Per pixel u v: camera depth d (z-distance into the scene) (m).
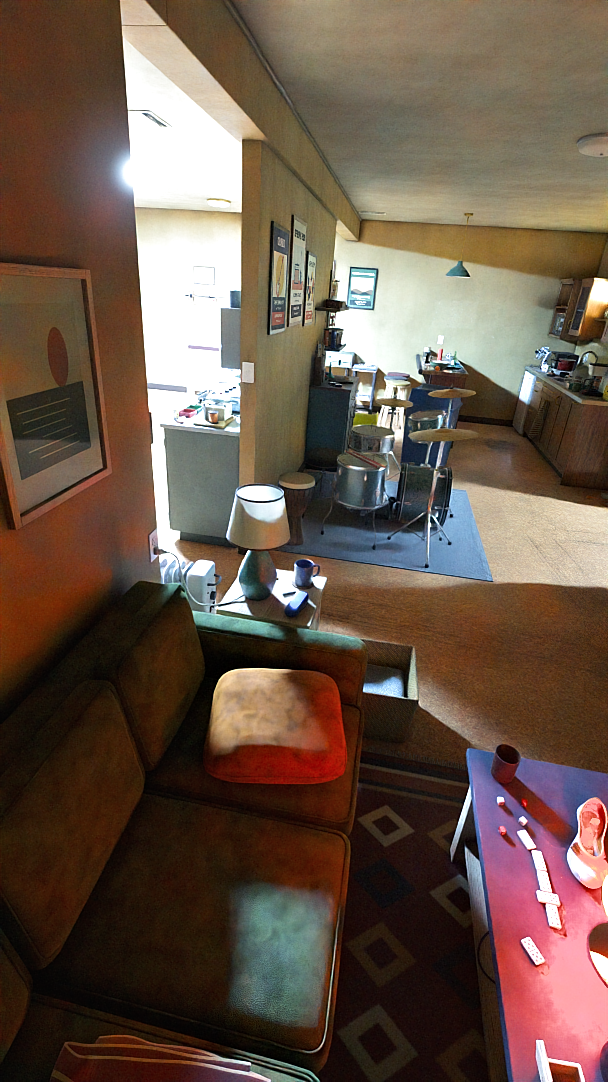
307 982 1.052
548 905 1.173
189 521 3.592
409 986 1.395
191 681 1.641
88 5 1.170
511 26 1.842
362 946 1.473
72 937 1.096
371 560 3.599
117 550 1.656
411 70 2.263
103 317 1.399
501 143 3.206
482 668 2.631
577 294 6.428
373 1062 1.253
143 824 1.323
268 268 2.956
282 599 2.078
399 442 6.550
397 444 6.456
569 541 4.133
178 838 1.295
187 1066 0.901
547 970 1.064
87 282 1.271
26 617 1.253
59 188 1.159
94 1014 1.001
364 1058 1.258
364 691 2.220
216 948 1.094
